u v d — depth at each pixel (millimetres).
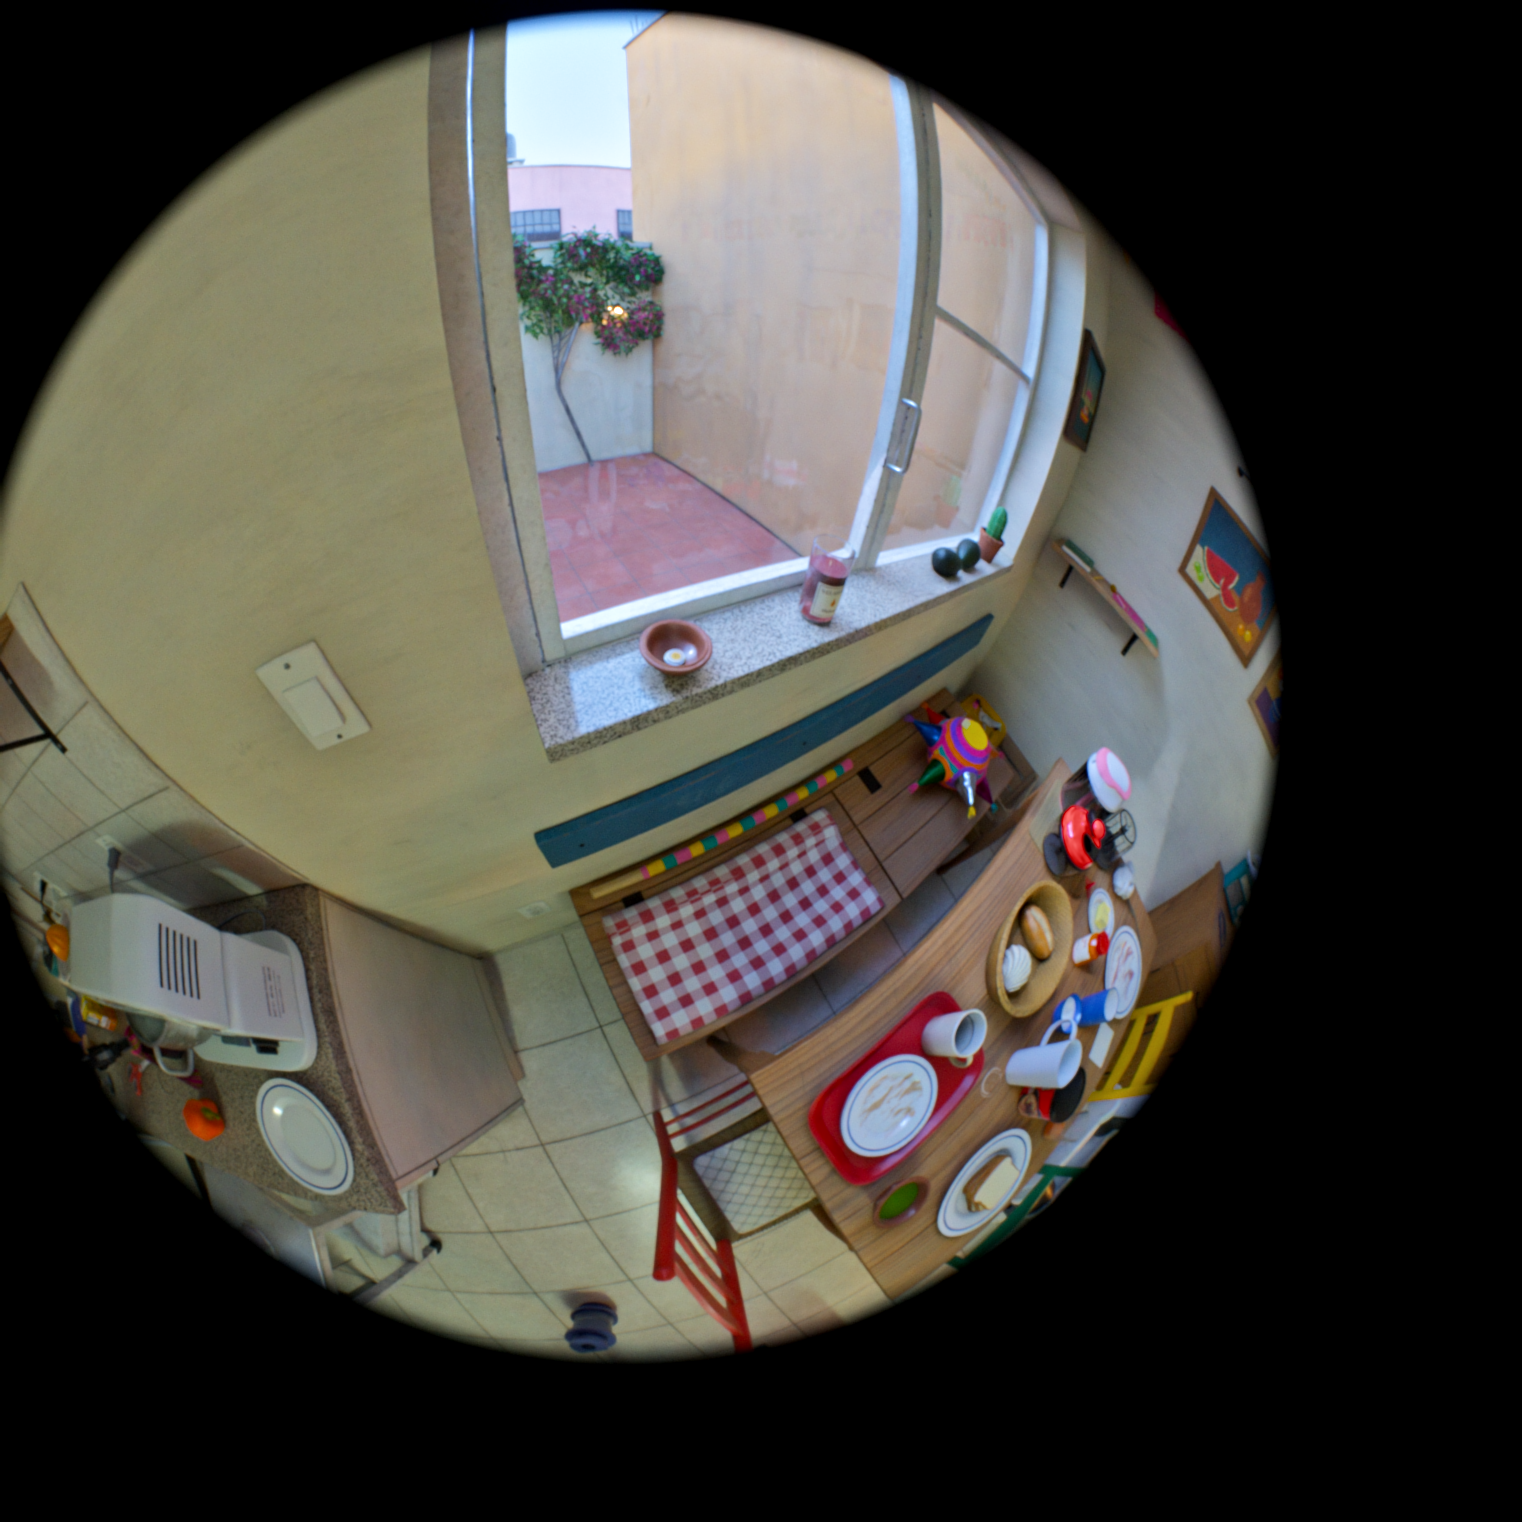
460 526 267
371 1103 299
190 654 202
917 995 450
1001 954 398
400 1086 388
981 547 764
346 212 76
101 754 163
